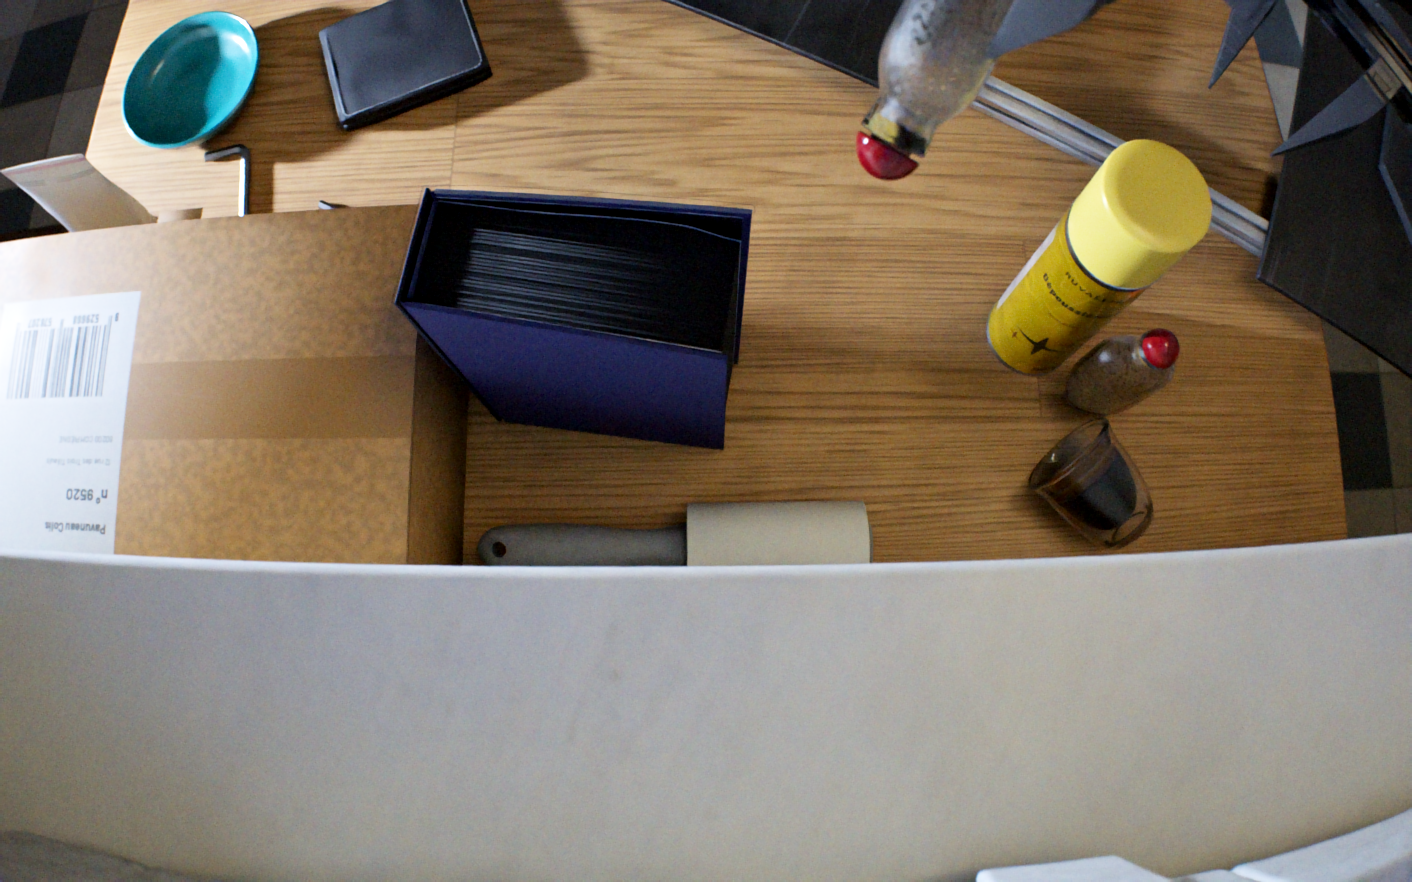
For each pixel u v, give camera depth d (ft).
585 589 1.082
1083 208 1.503
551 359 1.518
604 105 2.240
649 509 2.037
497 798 1.033
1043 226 2.156
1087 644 1.055
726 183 2.190
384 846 1.022
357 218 1.768
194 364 1.715
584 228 1.406
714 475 2.049
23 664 1.068
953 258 2.142
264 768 1.042
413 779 1.039
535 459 2.064
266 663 1.069
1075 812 1.014
